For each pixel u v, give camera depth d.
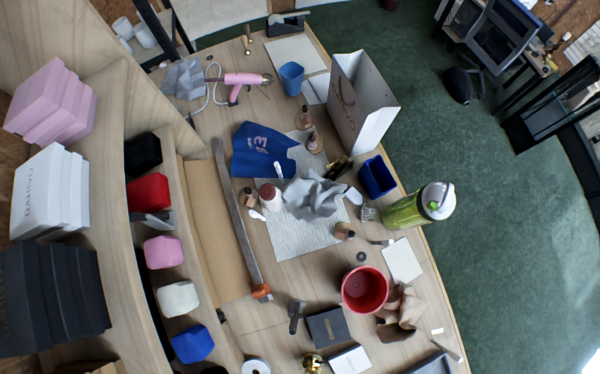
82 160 0.199
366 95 0.558
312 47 0.754
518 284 1.263
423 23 2.105
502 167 1.564
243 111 0.677
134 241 0.385
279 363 0.466
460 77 1.604
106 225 0.189
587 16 1.308
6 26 0.120
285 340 0.486
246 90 0.702
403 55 1.909
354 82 0.594
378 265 0.541
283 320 0.502
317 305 0.514
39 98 0.141
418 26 2.077
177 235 0.391
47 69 0.154
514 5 0.906
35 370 0.122
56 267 0.122
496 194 1.493
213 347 0.324
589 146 1.362
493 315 1.210
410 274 0.527
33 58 0.174
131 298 0.168
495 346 1.132
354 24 2.053
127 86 0.323
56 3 0.143
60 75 0.170
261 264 0.543
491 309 1.230
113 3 1.237
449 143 1.626
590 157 1.324
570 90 1.356
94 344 0.148
